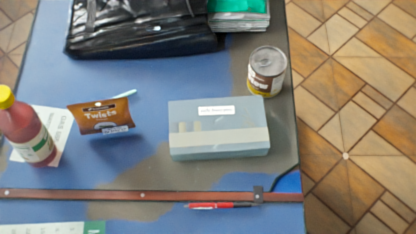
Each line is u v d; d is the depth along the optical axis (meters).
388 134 1.997
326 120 2.035
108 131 0.945
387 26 2.302
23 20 2.348
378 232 1.783
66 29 1.083
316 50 2.230
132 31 1.024
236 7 1.037
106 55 1.050
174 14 1.006
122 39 1.024
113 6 1.040
